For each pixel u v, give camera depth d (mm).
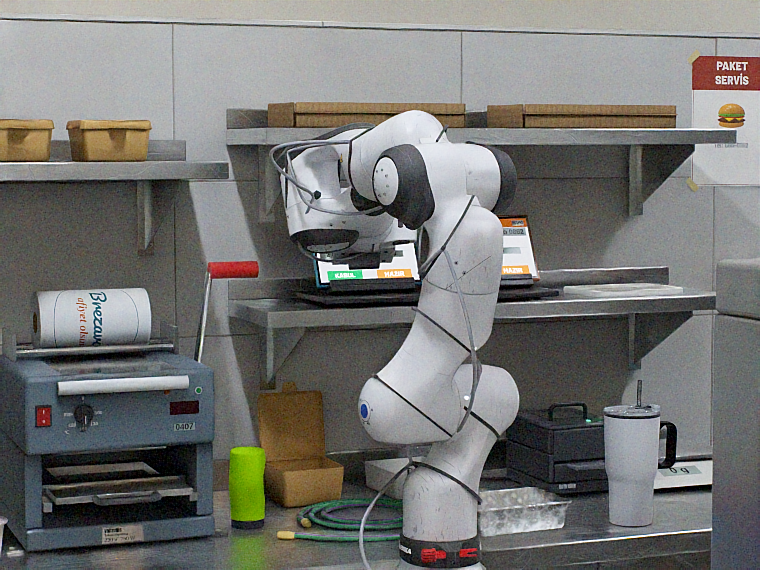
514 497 3038
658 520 3008
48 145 2906
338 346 3372
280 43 3283
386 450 3398
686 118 3623
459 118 3189
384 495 3229
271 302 3217
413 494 2449
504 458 3495
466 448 2453
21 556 2750
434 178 2367
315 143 2577
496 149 2455
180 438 2827
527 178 3498
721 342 1239
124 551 2783
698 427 3689
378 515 3053
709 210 3660
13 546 2802
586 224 3554
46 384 2739
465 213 2351
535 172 3502
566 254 3542
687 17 3606
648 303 3311
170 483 2863
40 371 2794
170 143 3200
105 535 2802
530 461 3261
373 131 2526
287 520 3013
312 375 3356
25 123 2886
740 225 3691
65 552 2777
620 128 3318
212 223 3260
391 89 3373
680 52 3606
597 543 2861
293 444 3253
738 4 3649
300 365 3346
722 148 3659
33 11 3108
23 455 2757
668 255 3631
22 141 2891
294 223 2741
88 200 3170
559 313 3242
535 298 3267
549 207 3519
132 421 2795
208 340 3274
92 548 2804
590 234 3559
